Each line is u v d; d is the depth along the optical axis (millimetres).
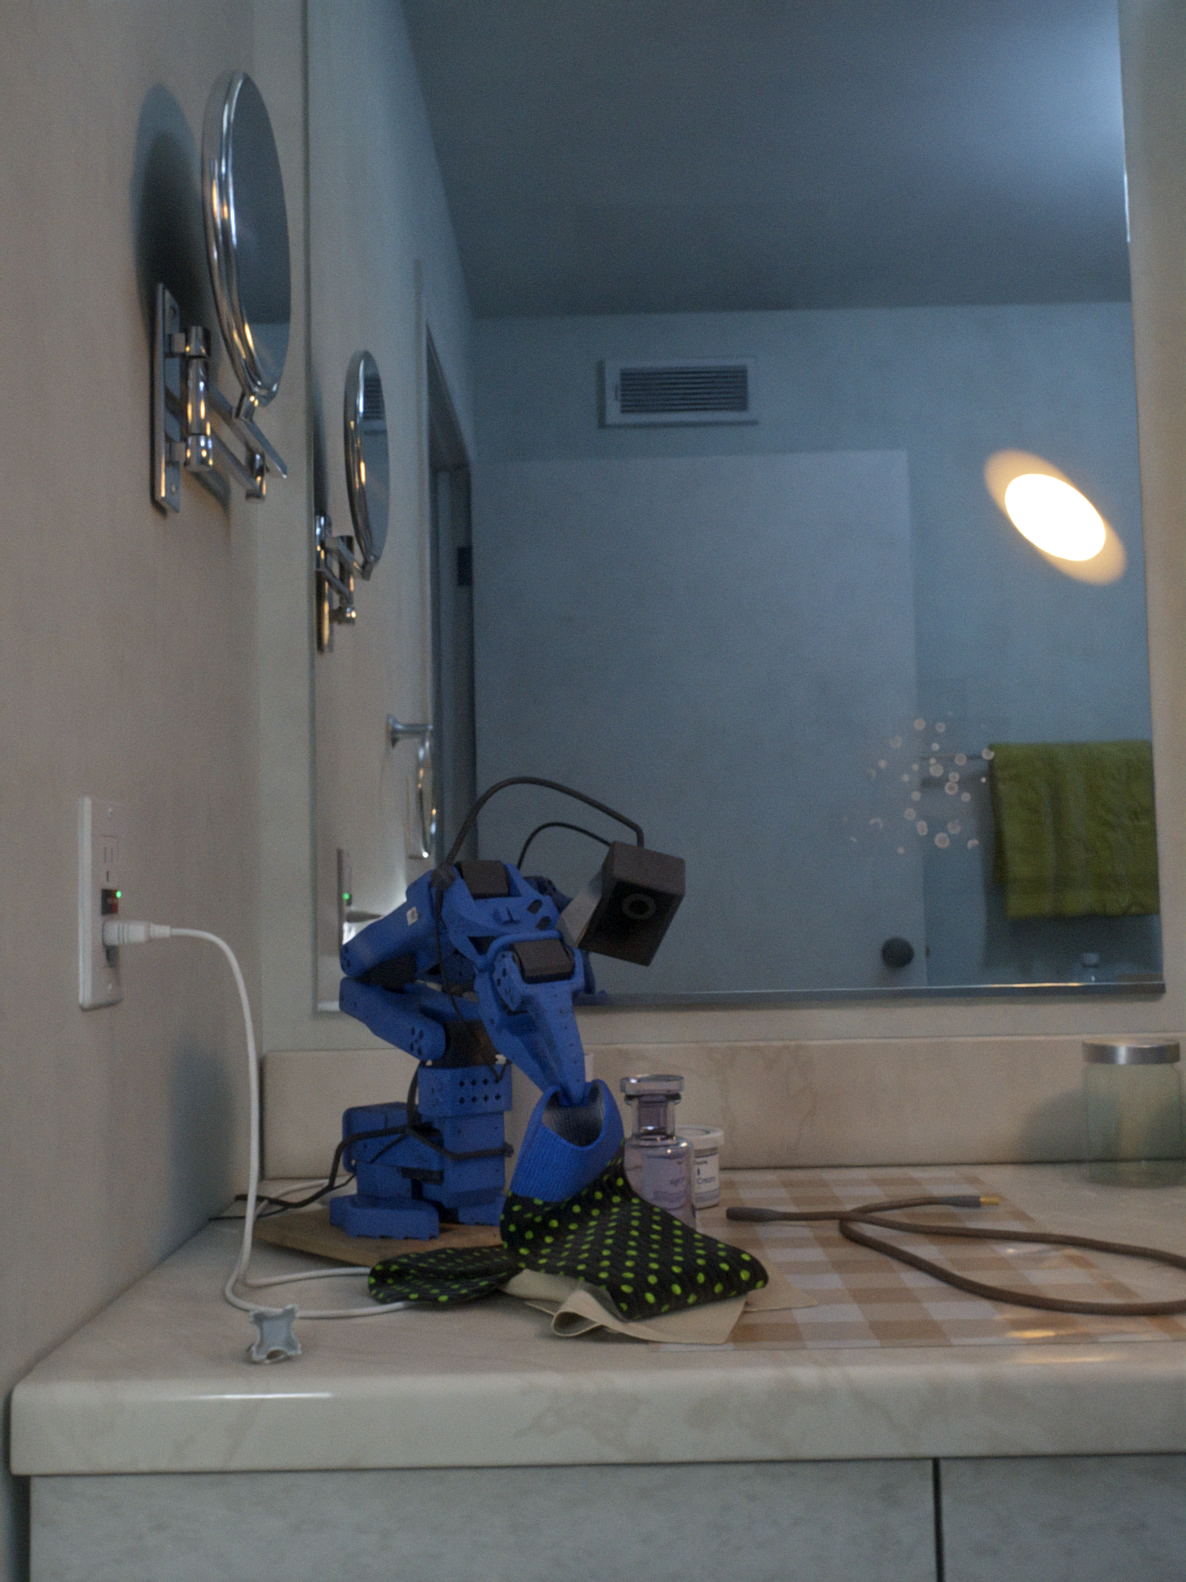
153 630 1016
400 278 1344
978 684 1316
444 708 1319
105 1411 734
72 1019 846
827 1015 1305
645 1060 1283
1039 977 1299
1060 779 1310
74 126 883
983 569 1322
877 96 1351
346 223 1348
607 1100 854
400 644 1323
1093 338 1335
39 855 802
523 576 1326
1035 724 1313
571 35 1357
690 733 1316
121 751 943
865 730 1314
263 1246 1028
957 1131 1277
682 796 1312
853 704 1316
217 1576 743
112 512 936
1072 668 1316
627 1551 742
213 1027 1146
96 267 916
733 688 1318
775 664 1319
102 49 937
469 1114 970
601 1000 1299
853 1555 740
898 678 1317
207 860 1140
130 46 995
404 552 1328
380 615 1325
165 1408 733
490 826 1312
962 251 1341
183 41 1126
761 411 1333
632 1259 824
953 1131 1277
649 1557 741
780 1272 899
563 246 1345
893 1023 1304
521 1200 852
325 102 1355
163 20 1074
